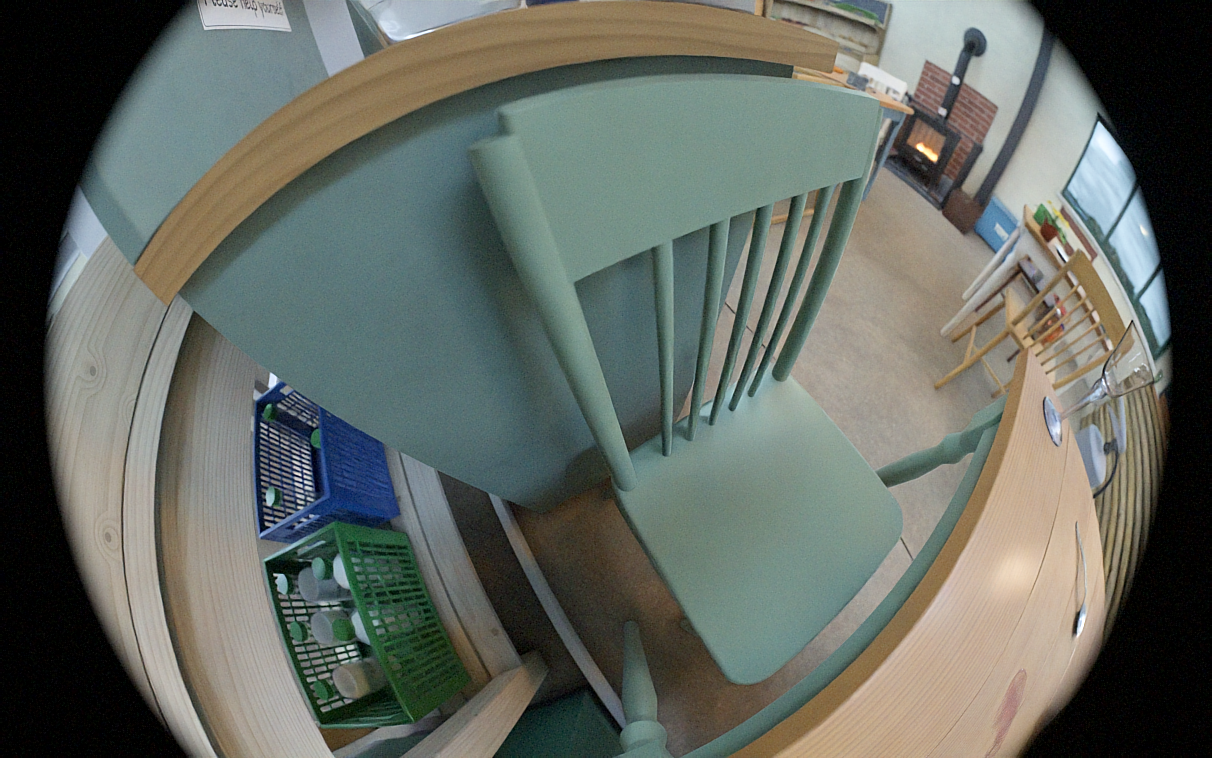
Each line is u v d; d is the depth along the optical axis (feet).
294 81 0.546
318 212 0.333
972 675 0.214
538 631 2.275
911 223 4.950
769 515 1.337
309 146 0.235
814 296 1.199
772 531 1.301
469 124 0.373
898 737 0.208
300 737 0.244
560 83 0.382
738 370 3.376
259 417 1.881
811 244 0.899
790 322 3.656
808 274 4.048
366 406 0.701
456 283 0.600
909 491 2.571
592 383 0.734
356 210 0.373
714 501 1.389
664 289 0.678
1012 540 0.351
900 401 3.078
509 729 1.093
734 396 1.495
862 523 1.258
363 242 0.420
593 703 1.704
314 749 0.247
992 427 0.770
